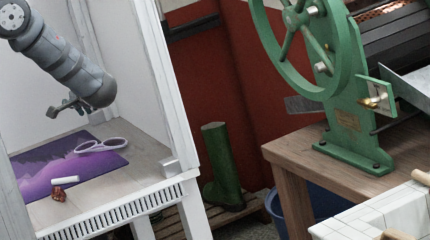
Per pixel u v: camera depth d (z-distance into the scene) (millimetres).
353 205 3514
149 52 2515
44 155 2967
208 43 4108
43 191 2719
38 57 2214
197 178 4208
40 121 3079
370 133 2549
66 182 2722
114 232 4012
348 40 2364
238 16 3974
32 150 3030
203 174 4216
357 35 2458
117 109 3121
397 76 2443
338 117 2683
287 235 3262
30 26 2181
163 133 2792
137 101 2902
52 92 3074
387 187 2478
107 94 2307
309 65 3620
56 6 3022
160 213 4068
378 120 2865
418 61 2575
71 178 2717
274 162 2863
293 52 3689
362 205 2333
